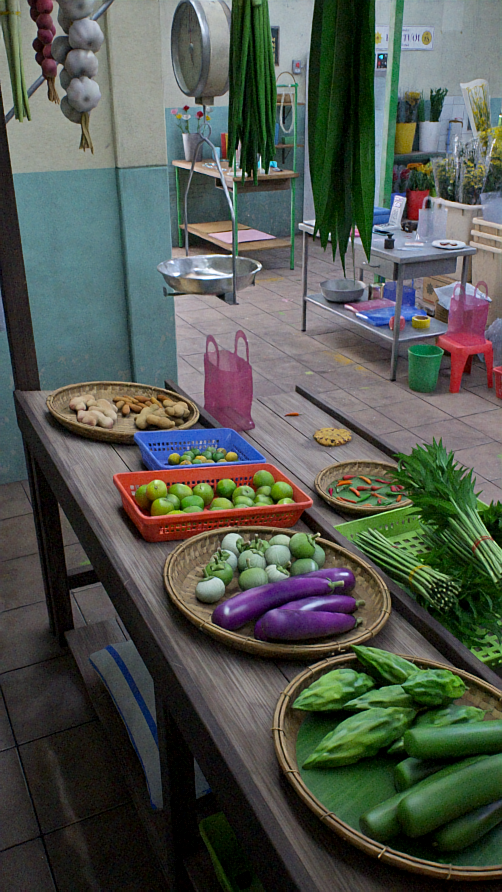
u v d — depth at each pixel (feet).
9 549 9.639
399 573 4.472
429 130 26.912
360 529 5.553
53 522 7.401
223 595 4.266
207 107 23.555
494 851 2.977
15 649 7.990
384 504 6.038
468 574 4.792
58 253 10.223
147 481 5.232
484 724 3.251
